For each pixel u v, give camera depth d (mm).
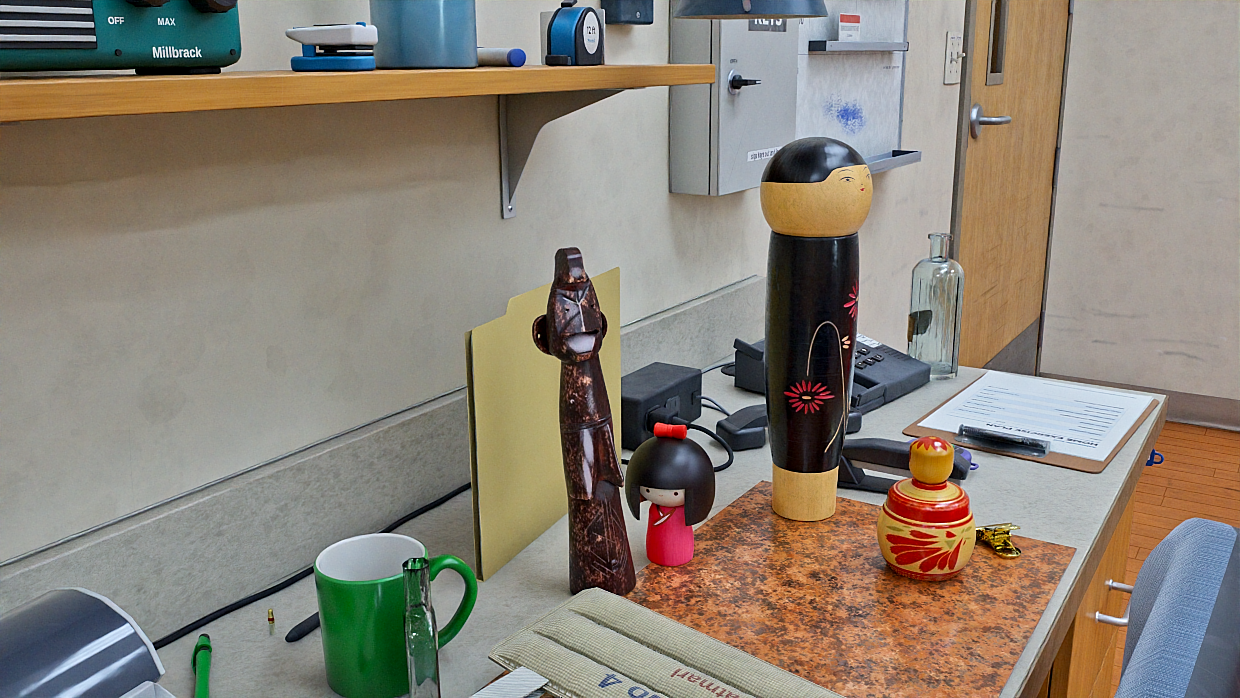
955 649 822
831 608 884
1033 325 3565
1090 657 1300
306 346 964
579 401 868
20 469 757
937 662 804
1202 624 586
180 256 843
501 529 958
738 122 1440
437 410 1091
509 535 973
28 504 766
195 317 862
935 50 2347
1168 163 3426
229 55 713
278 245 922
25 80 560
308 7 915
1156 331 3554
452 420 1113
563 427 879
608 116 1318
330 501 983
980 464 1199
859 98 1963
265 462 937
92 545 788
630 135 1365
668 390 1278
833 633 846
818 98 1807
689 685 717
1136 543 2690
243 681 791
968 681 779
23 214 736
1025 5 2927
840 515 1062
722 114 1399
